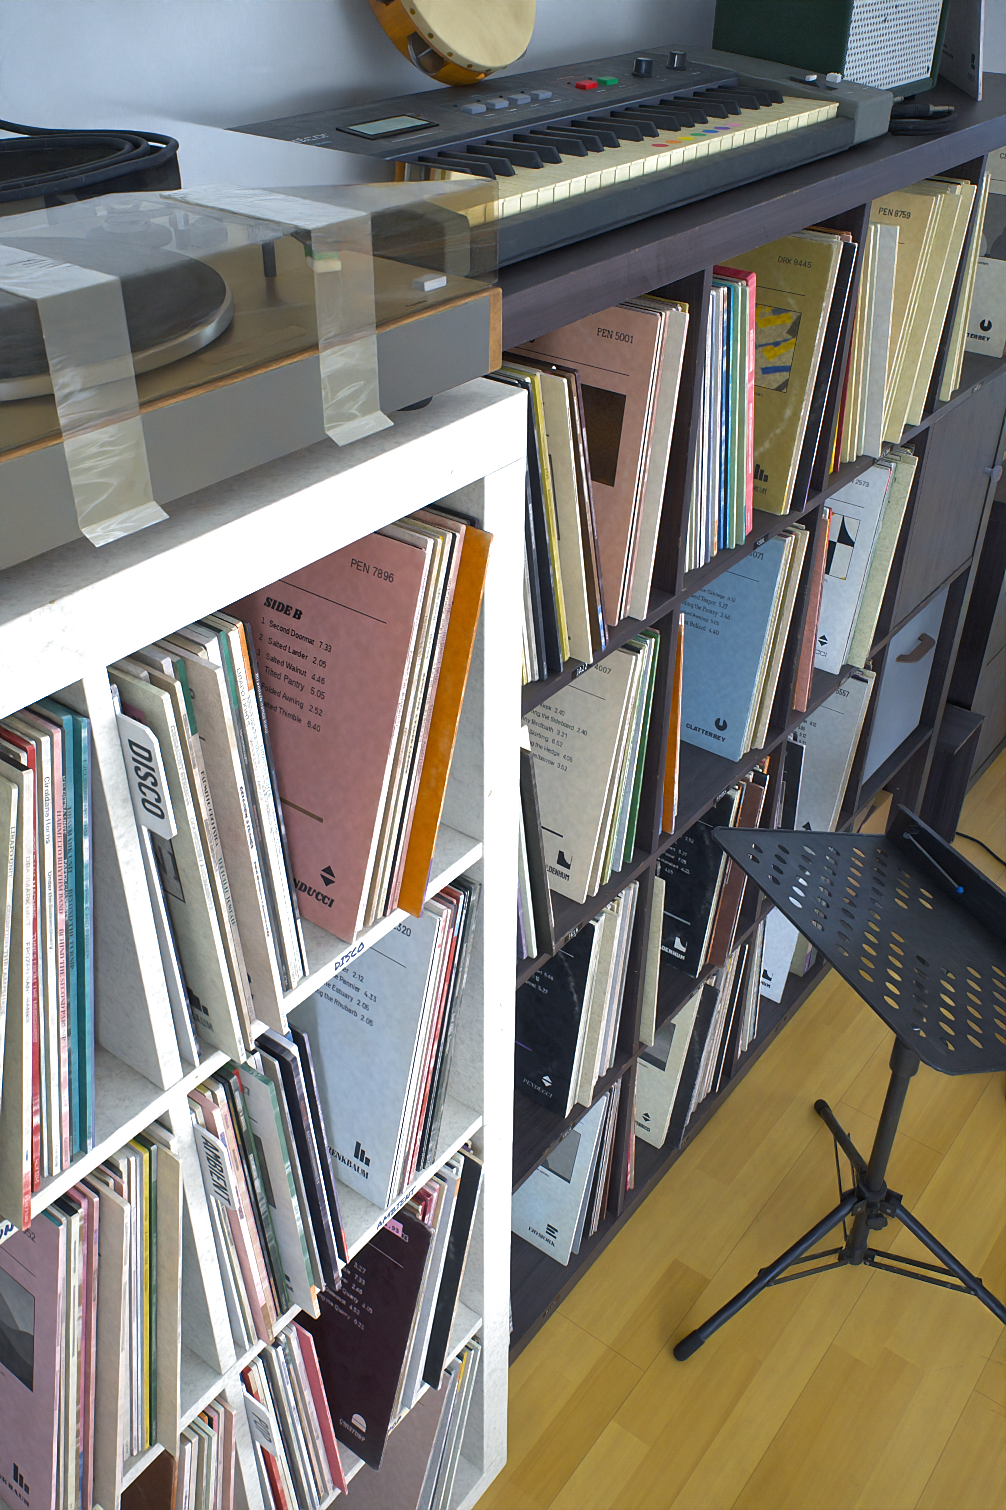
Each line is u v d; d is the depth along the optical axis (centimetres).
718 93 145.5
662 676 152.4
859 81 164.8
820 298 151.3
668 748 162.1
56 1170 85.7
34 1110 81.9
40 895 76.7
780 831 178.3
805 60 160.4
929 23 174.9
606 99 136.1
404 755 101.2
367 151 112.7
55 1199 86.3
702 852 192.2
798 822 224.9
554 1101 178.2
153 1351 102.0
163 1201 94.9
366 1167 125.4
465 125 122.7
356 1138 125.4
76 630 70.7
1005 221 204.0
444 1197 134.4
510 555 101.8
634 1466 180.9
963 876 177.0
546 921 147.5
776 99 146.9
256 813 89.2
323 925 105.3
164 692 75.2
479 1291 152.6
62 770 74.1
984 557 264.4
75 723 73.9
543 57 160.5
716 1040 222.0
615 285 114.6
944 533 218.7
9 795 69.8
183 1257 104.5
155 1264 98.0
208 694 78.6
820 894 165.9
